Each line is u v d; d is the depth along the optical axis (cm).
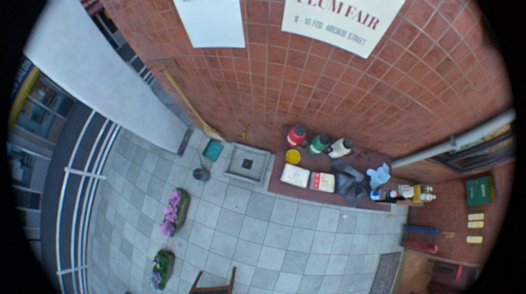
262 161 155.9
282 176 71.8
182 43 42.8
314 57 38.2
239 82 60.6
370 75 35.2
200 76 61.9
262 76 53.5
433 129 37.9
